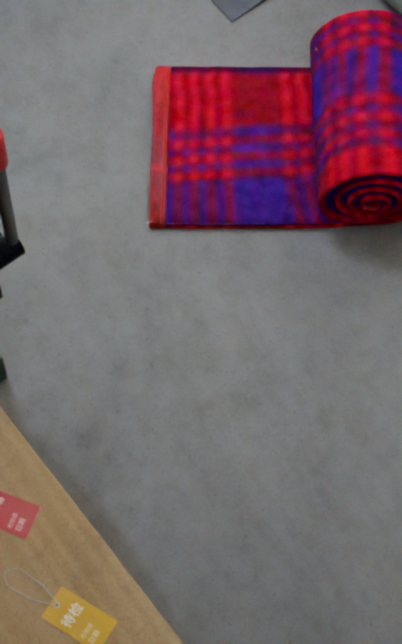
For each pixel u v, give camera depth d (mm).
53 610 2160
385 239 3347
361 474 3121
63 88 3500
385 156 3178
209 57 3539
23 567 2186
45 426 3157
